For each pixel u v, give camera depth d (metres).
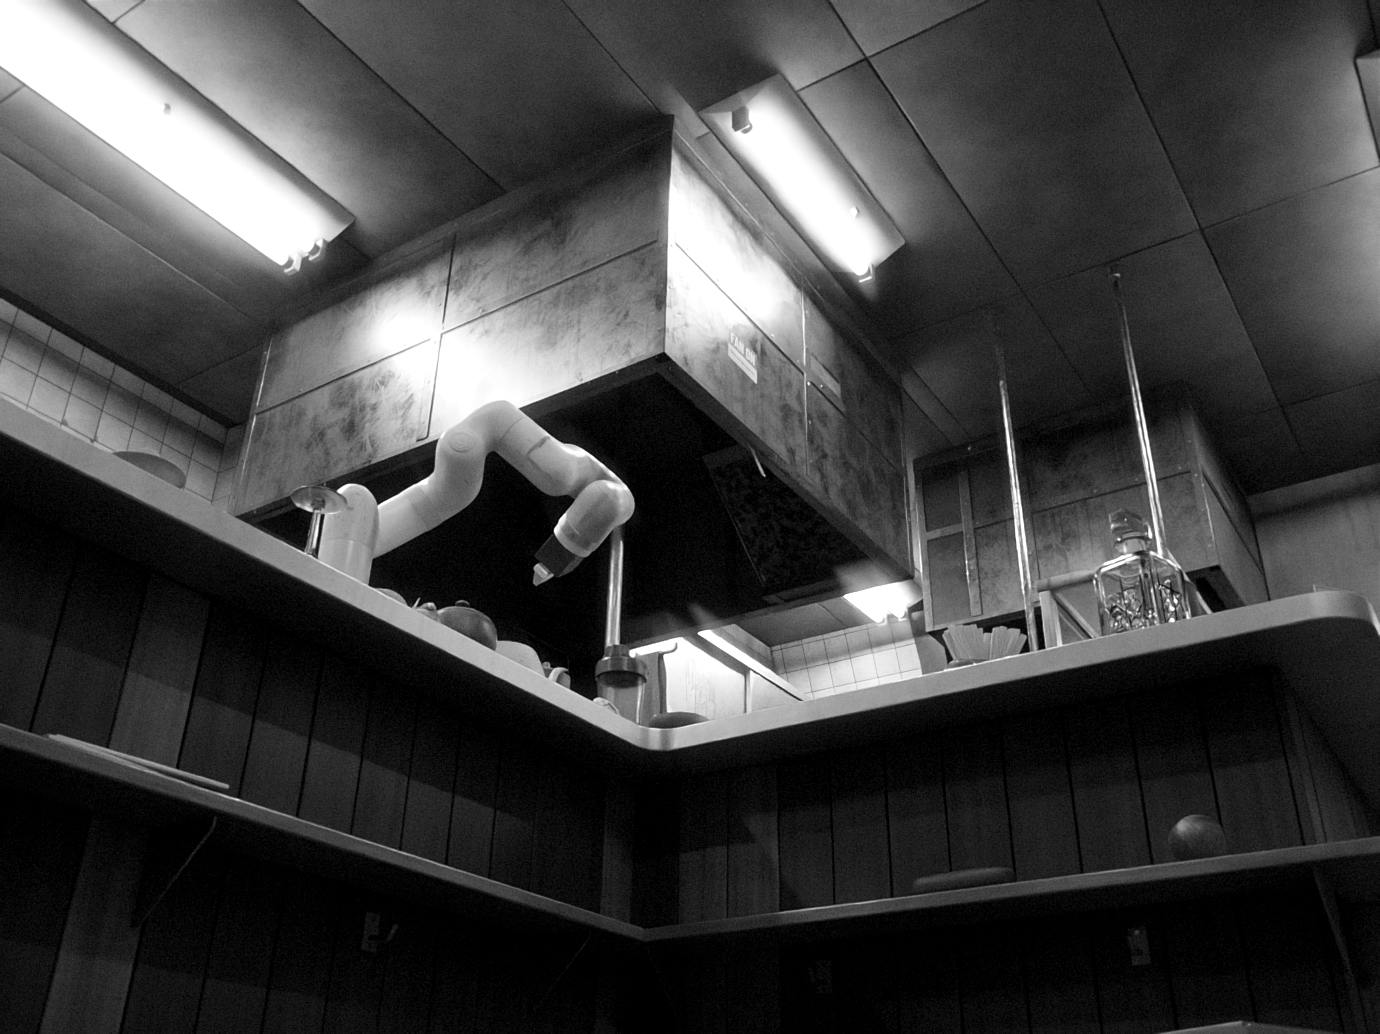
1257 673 1.815
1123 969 1.751
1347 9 2.616
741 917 1.962
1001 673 1.882
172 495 1.479
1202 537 3.505
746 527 3.545
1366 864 1.569
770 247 3.167
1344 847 1.552
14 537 1.447
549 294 2.855
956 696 1.921
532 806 2.082
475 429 2.109
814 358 3.225
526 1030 1.940
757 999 2.028
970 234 3.213
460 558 3.898
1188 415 3.675
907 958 1.924
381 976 1.732
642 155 2.879
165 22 2.681
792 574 3.557
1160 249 3.253
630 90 2.823
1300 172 3.015
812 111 2.870
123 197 3.135
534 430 2.128
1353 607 1.676
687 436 3.946
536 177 3.059
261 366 3.410
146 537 1.513
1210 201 3.102
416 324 3.094
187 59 2.765
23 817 1.376
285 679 1.722
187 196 3.006
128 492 1.430
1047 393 3.809
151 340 3.637
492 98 2.848
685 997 2.095
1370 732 2.033
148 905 1.445
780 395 2.995
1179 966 1.715
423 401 2.942
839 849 2.058
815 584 3.477
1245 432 3.978
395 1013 1.737
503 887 1.793
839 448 3.216
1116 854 1.818
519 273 2.950
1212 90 2.804
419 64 2.768
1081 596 3.144
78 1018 1.372
